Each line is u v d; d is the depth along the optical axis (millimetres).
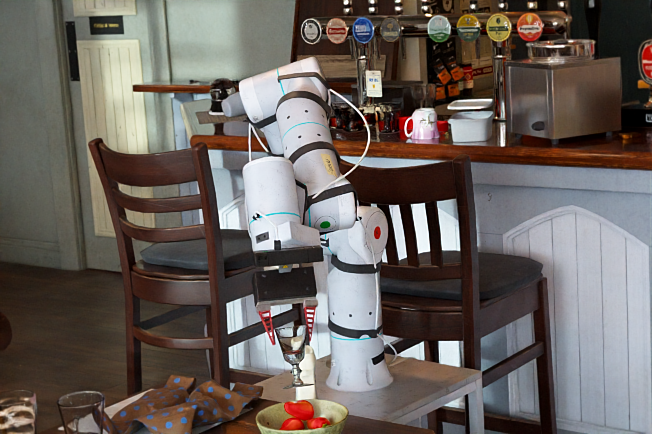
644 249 3736
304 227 2552
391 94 4841
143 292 4117
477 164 3959
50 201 7650
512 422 3902
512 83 4006
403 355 4302
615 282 3816
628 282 3792
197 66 6811
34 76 7533
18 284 7365
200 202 3917
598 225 3814
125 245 4165
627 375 3849
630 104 4278
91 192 7479
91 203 7513
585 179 3763
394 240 3465
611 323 3847
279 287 2525
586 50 3896
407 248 3455
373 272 3151
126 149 7274
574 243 3869
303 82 2915
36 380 5628
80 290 7141
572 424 3975
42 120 7562
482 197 3999
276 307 4578
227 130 4646
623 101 4306
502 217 3972
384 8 5921
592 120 3908
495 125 4350
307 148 2749
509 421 3907
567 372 3962
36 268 7730
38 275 7551
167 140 7001
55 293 7109
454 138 4042
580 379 3945
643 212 3706
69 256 7617
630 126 4128
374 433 2611
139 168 3912
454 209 4064
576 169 3773
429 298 3572
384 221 3171
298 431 2467
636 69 8740
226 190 4588
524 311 3685
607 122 3933
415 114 4146
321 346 4494
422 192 3374
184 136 6937
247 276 4087
